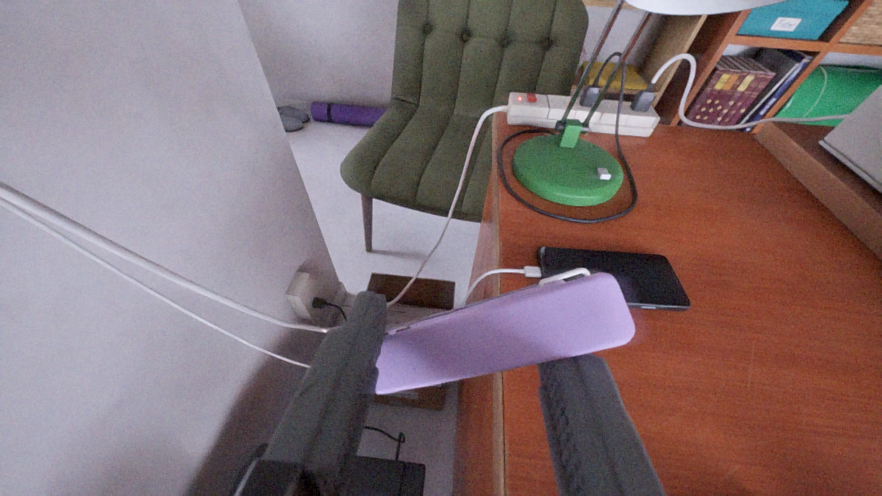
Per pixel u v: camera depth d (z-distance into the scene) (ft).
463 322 0.398
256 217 2.038
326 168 5.532
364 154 3.311
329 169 5.517
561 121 1.485
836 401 0.901
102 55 1.094
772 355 0.984
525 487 0.743
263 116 1.999
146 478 1.444
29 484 1.021
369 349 0.352
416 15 3.707
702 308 1.085
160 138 1.336
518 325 0.369
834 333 1.043
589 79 5.055
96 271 1.148
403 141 3.581
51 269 1.018
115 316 1.231
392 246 4.428
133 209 1.256
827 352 0.998
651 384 0.911
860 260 1.263
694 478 0.768
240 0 5.385
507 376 0.909
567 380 0.330
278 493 0.225
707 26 4.549
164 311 1.444
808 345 1.011
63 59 0.991
